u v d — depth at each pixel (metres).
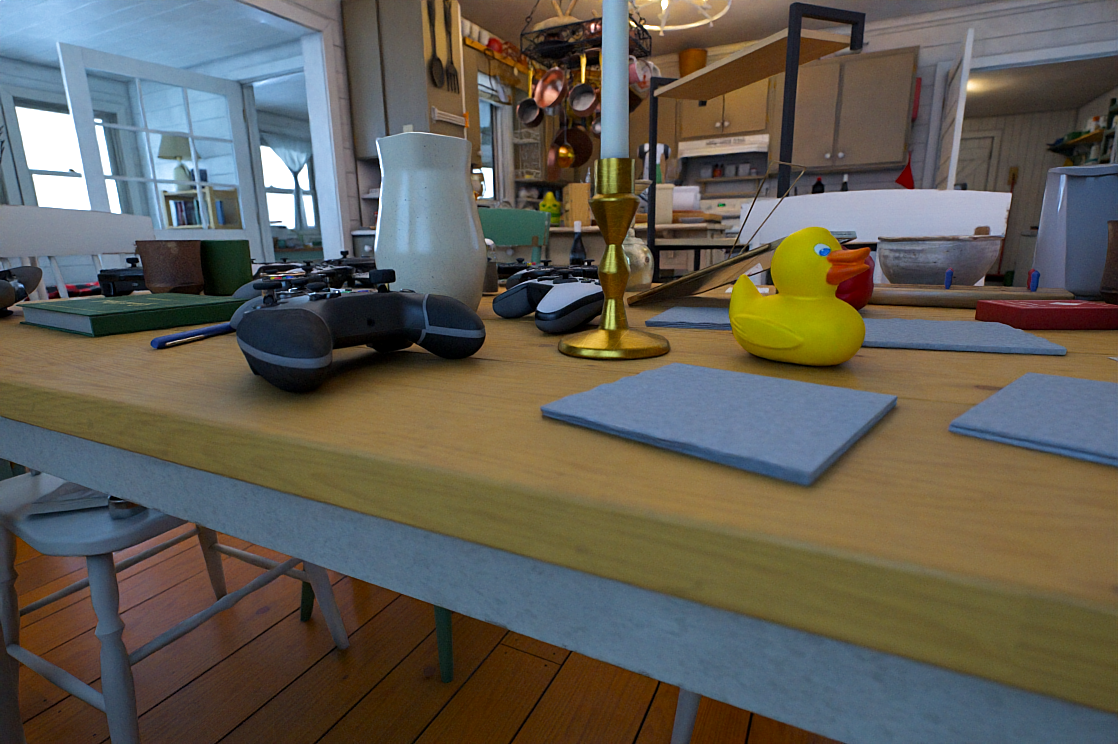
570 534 0.196
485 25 4.424
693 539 0.176
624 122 0.401
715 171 5.126
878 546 0.157
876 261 1.040
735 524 0.171
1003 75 5.429
